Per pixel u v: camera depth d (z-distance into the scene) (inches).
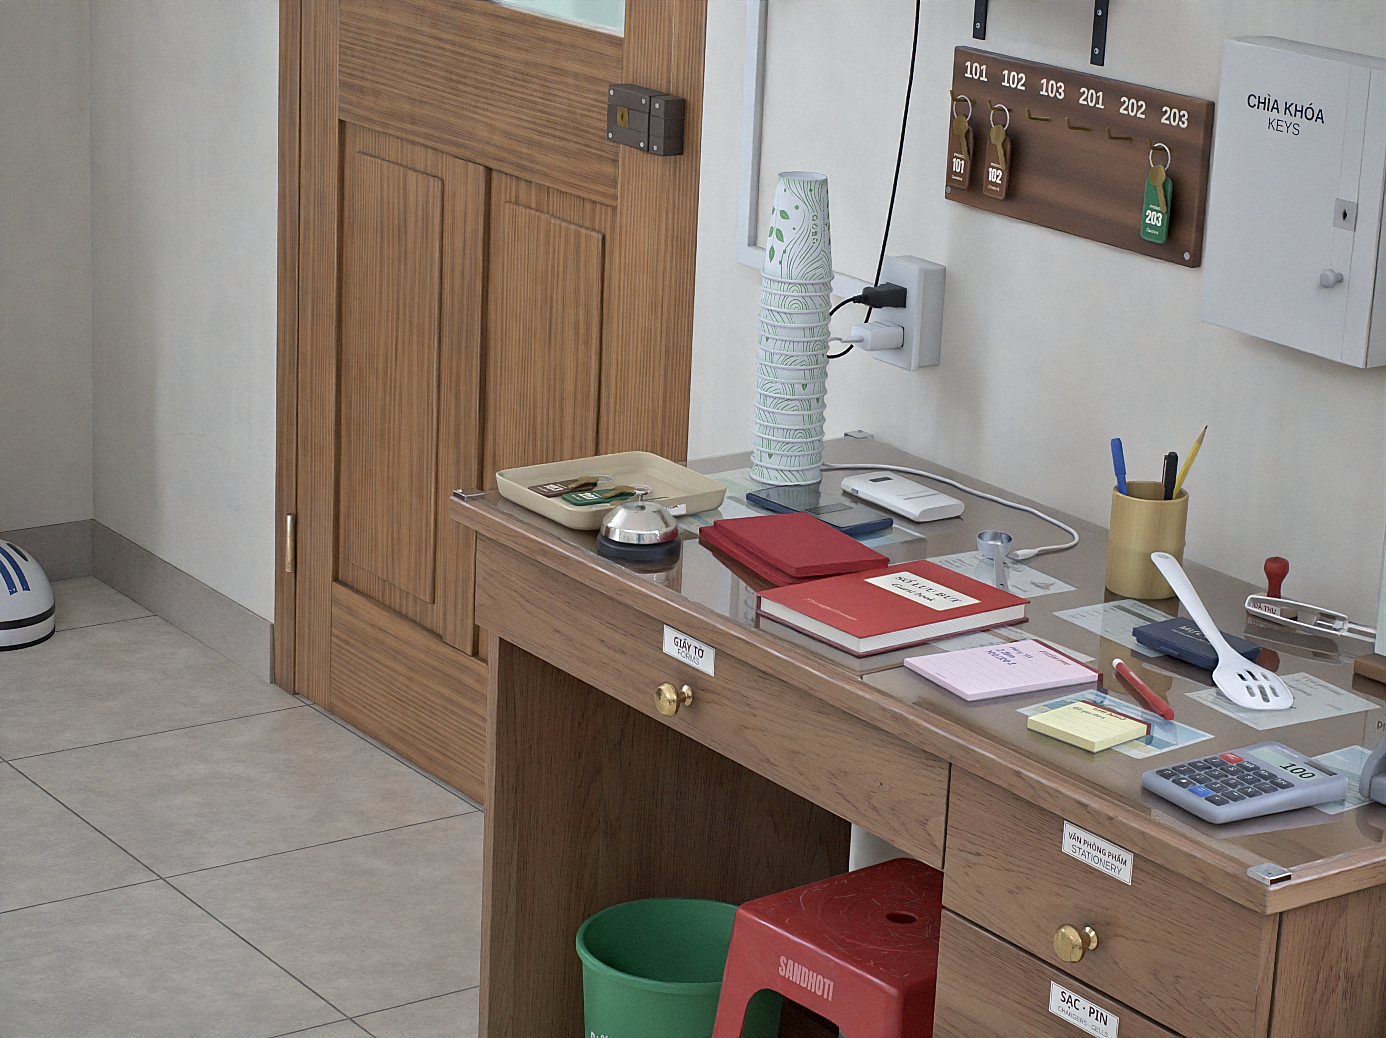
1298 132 122.90
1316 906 103.48
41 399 216.32
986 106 139.95
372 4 181.87
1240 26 127.95
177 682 201.98
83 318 216.58
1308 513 128.43
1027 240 139.83
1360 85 120.08
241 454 201.94
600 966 139.04
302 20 188.55
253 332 198.53
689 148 158.89
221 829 179.58
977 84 140.23
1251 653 120.53
